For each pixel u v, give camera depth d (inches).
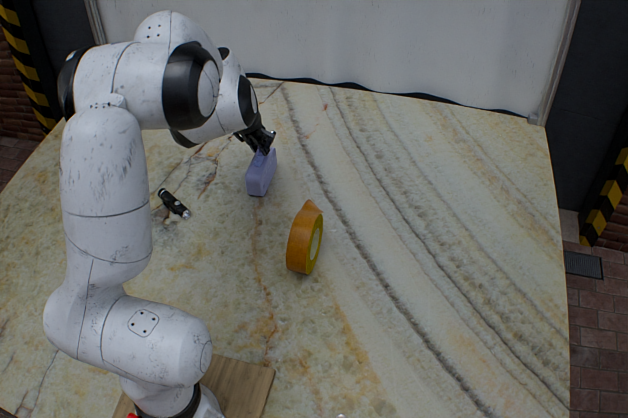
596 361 69.15
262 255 44.09
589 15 62.01
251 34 60.84
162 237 45.67
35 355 36.42
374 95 61.02
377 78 60.13
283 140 55.07
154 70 19.61
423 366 36.29
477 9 49.65
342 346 37.77
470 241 44.67
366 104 59.65
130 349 20.98
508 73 54.96
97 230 18.86
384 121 57.24
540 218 46.42
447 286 41.35
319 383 35.62
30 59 93.04
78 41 94.24
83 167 17.94
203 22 59.51
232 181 50.70
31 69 94.33
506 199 48.30
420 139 54.90
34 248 44.76
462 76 56.92
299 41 59.86
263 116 58.31
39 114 102.64
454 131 55.94
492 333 37.94
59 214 48.00
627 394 64.17
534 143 54.57
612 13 60.09
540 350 36.48
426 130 56.04
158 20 22.72
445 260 43.27
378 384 35.42
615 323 73.69
